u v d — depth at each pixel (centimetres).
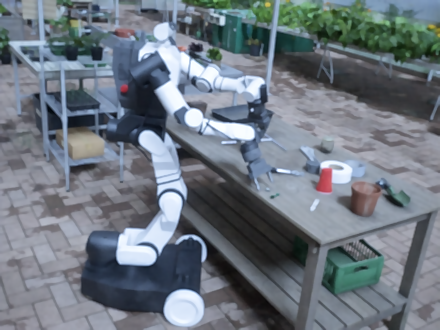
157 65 205.9
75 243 318.3
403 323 260.2
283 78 805.5
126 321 256.4
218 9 1051.7
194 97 658.3
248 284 294.0
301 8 893.2
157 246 264.4
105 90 565.0
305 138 300.9
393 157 511.6
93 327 250.7
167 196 248.5
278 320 266.7
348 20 732.5
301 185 237.7
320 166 249.4
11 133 484.2
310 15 833.9
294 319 231.2
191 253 284.6
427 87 833.7
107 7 1433.8
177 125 303.2
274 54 998.1
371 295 253.0
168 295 255.5
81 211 356.4
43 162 428.4
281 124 322.3
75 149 386.7
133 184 403.9
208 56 429.9
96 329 249.5
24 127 502.4
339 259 279.4
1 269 287.5
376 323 271.3
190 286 253.5
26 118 527.7
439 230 375.4
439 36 657.0
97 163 435.8
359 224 206.8
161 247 264.6
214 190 349.2
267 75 691.2
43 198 370.3
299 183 239.6
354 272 250.2
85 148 391.4
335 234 197.5
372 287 259.4
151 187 401.4
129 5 1583.2
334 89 765.0
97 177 410.3
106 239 263.2
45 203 363.1
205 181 420.5
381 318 249.2
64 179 402.1
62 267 294.0
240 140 223.6
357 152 516.5
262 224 310.6
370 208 211.3
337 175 241.9
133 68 205.7
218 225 304.9
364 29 685.2
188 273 257.1
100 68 433.4
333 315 238.2
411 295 253.3
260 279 257.6
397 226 225.0
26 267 291.3
